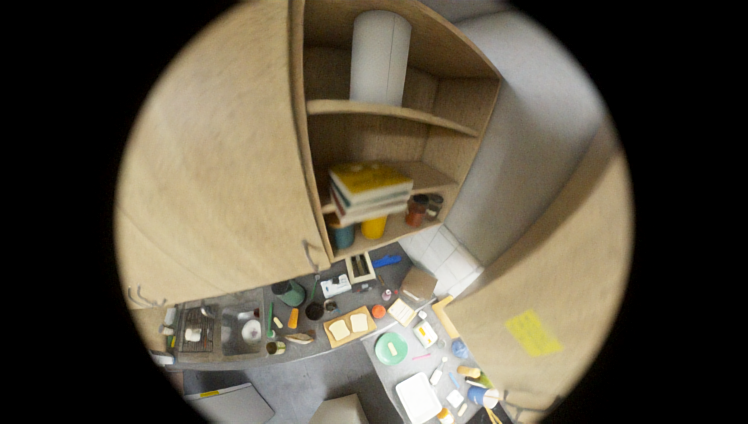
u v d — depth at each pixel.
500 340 0.179
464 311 0.284
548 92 0.119
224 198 0.165
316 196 0.282
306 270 0.418
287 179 0.210
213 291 0.270
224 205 0.171
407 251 1.116
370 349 0.600
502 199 0.382
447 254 0.707
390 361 0.545
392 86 0.209
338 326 0.664
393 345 0.619
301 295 0.731
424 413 0.307
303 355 0.521
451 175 0.553
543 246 0.118
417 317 0.754
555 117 0.138
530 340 0.117
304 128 0.182
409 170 0.561
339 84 0.318
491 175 0.398
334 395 0.742
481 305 0.234
